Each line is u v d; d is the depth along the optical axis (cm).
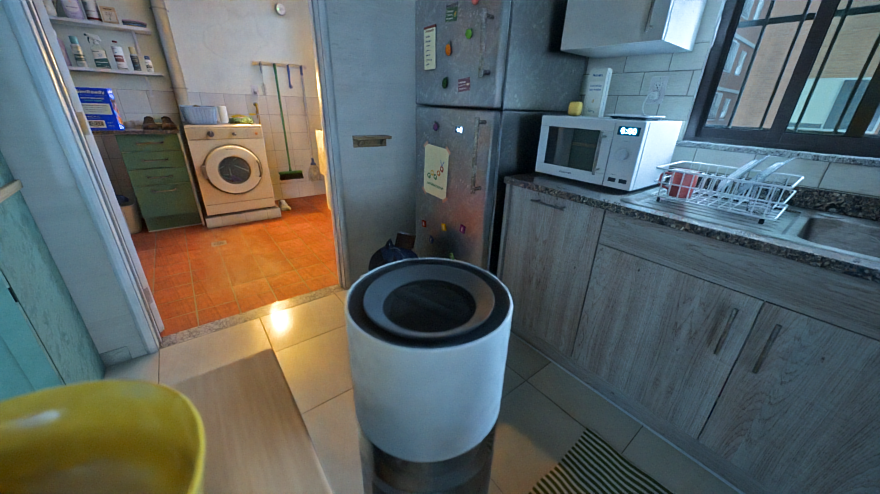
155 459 26.9
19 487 24.9
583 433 130.7
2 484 24.5
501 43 131.2
